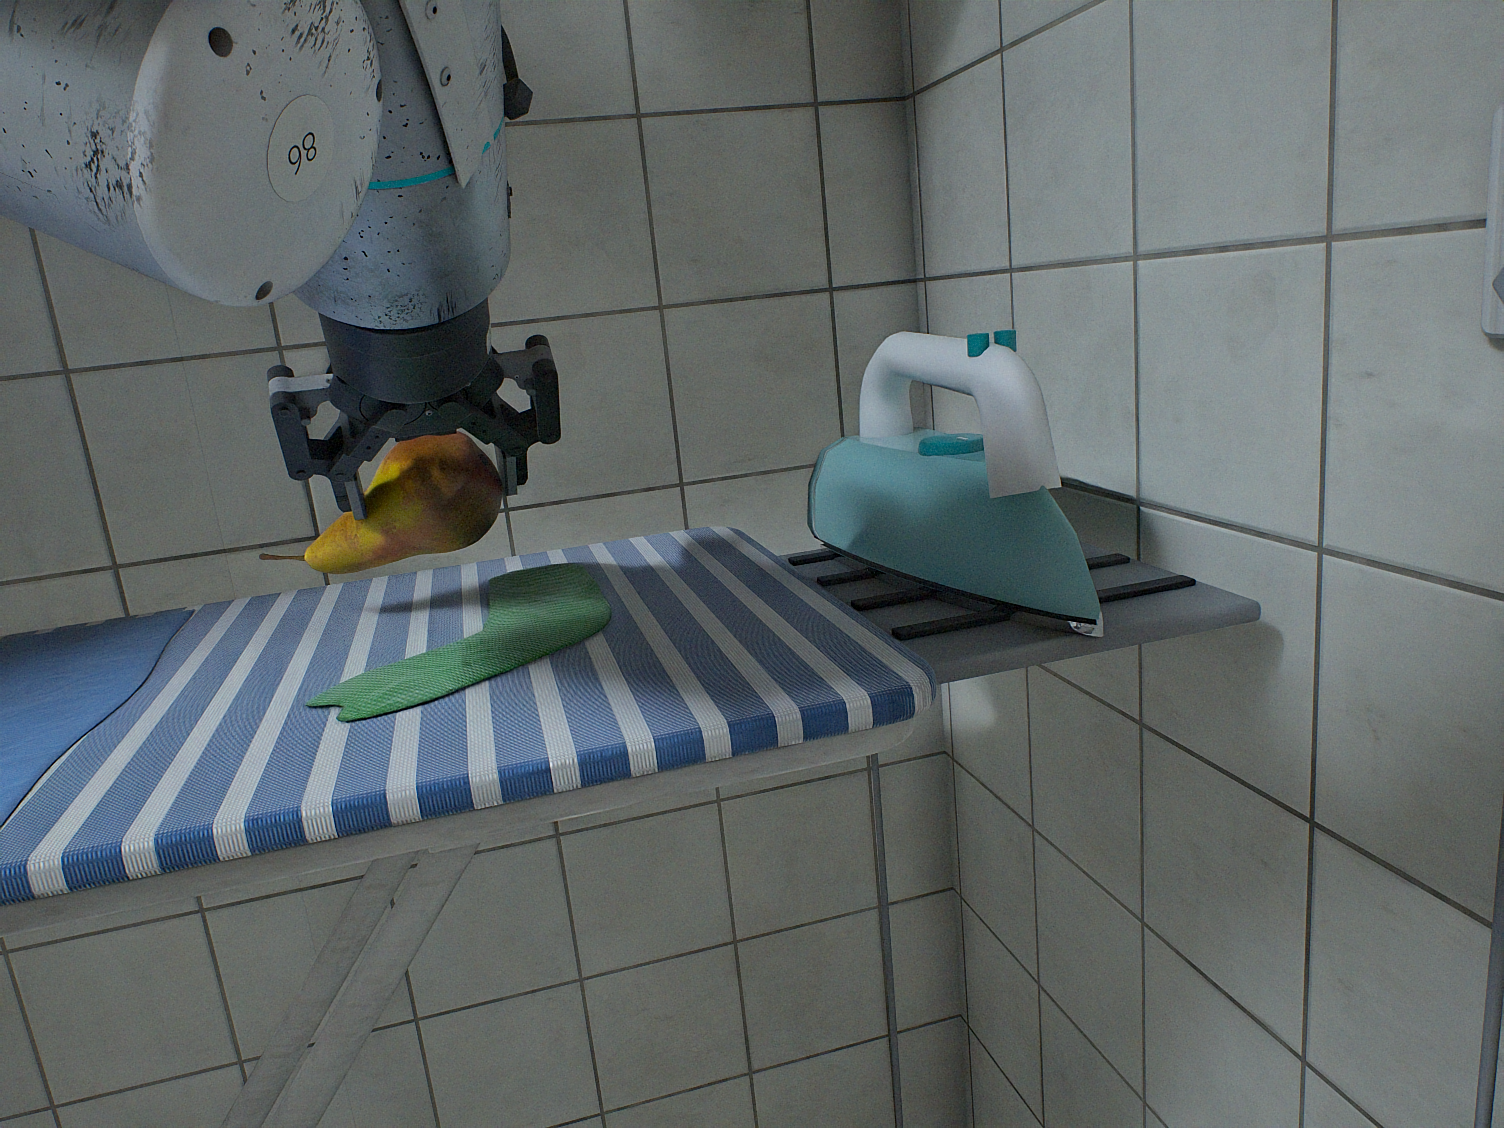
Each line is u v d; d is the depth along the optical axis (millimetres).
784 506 949
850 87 886
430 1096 981
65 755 461
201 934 897
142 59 253
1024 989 952
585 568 700
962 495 588
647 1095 1039
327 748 438
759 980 1044
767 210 890
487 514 602
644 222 867
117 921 877
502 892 957
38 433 788
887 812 1041
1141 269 631
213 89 263
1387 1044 538
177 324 796
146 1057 906
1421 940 506
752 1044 1058
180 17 254
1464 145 422
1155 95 595
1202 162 567
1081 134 668
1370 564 501
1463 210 427
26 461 790
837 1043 1083
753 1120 1077
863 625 523
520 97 407
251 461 829
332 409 836
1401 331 464
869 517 665
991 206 790
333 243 337
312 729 461
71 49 256
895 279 931
